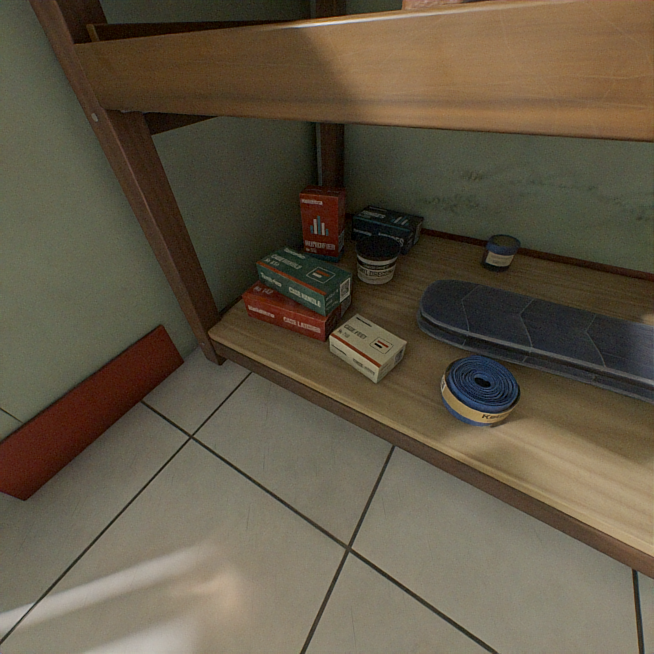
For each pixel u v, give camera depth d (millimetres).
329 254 680
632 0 110
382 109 174
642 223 544
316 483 447
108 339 484
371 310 565
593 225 582
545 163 563
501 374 390
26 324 385
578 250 620
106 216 421
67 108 348
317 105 191
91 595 370
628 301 543
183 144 478
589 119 134
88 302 439
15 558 401
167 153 462
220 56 205
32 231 359
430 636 329
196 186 524
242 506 431
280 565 380
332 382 454
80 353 454
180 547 400
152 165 369
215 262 620
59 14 261
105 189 408
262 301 523
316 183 835
